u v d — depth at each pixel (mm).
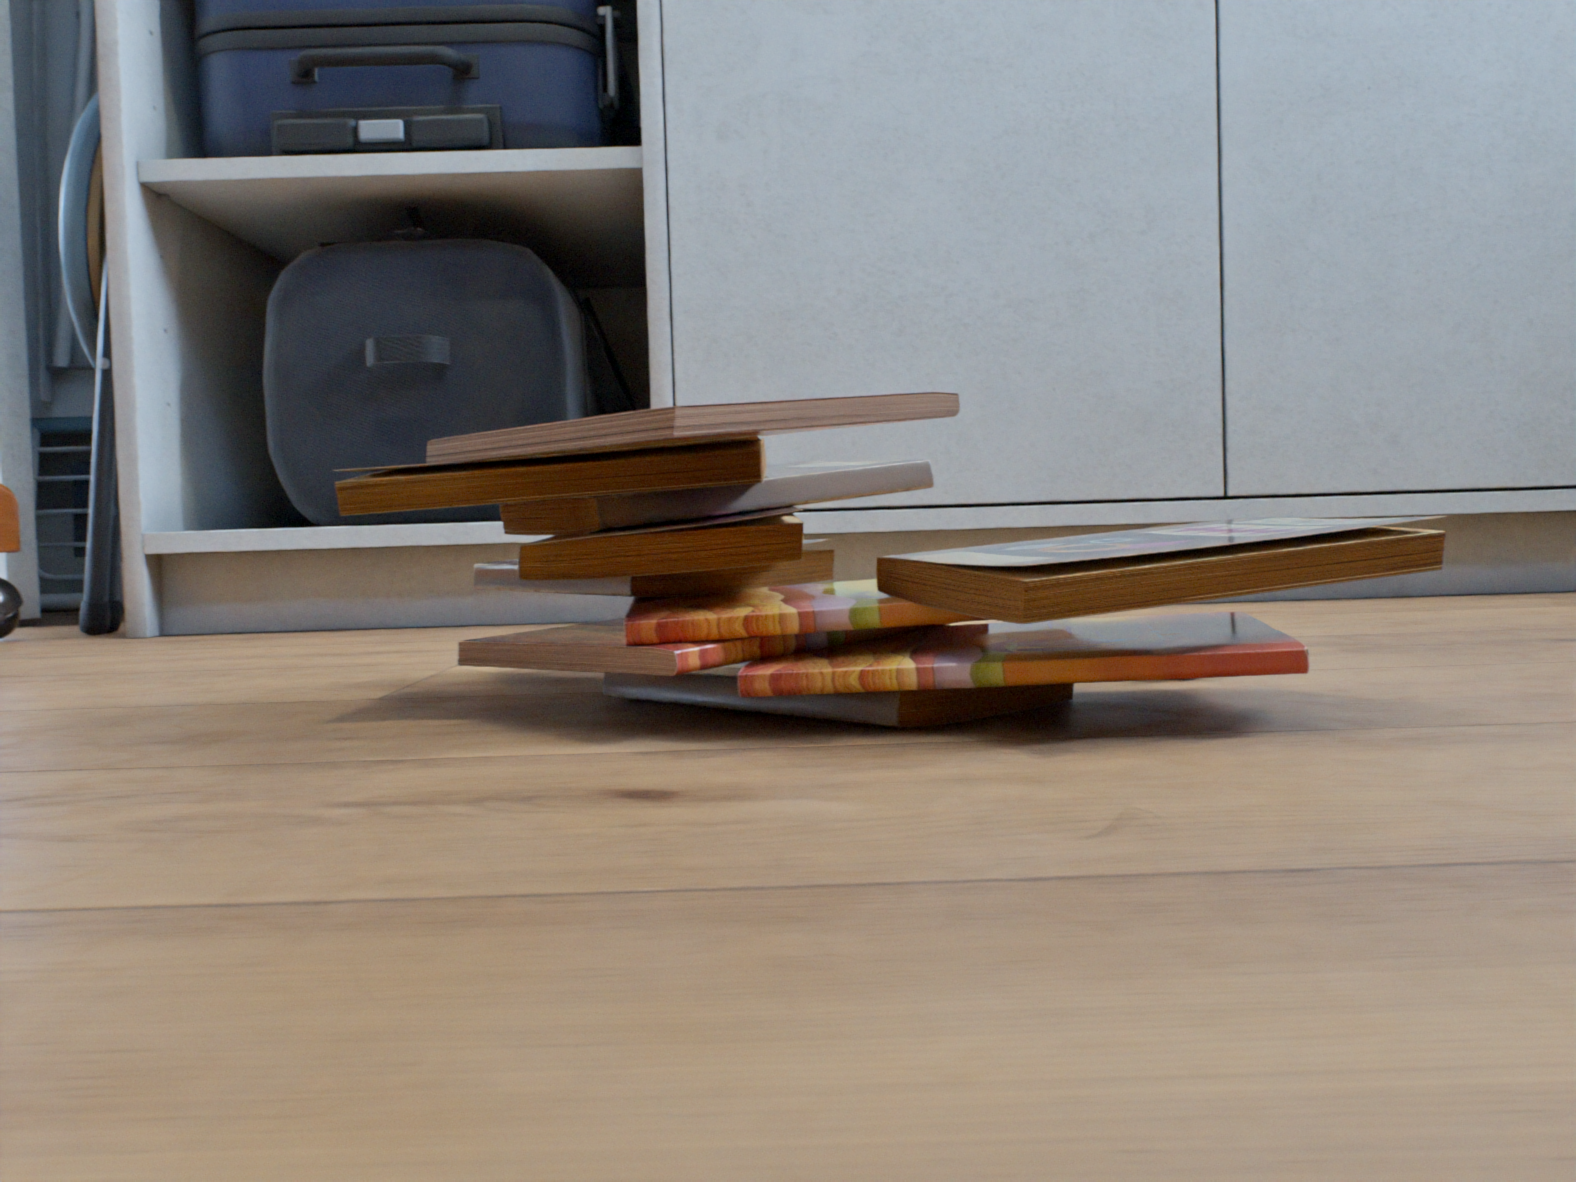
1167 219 1177
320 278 1228
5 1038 214
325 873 315
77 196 1222
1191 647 487
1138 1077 185
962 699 529
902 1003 217
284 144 1210
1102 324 1180
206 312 1329
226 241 1385
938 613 520
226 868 323
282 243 1447
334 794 414
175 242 1264
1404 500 1189
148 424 1197
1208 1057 192
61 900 298
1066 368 1181
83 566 1778
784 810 370
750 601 560
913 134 1172
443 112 1228
